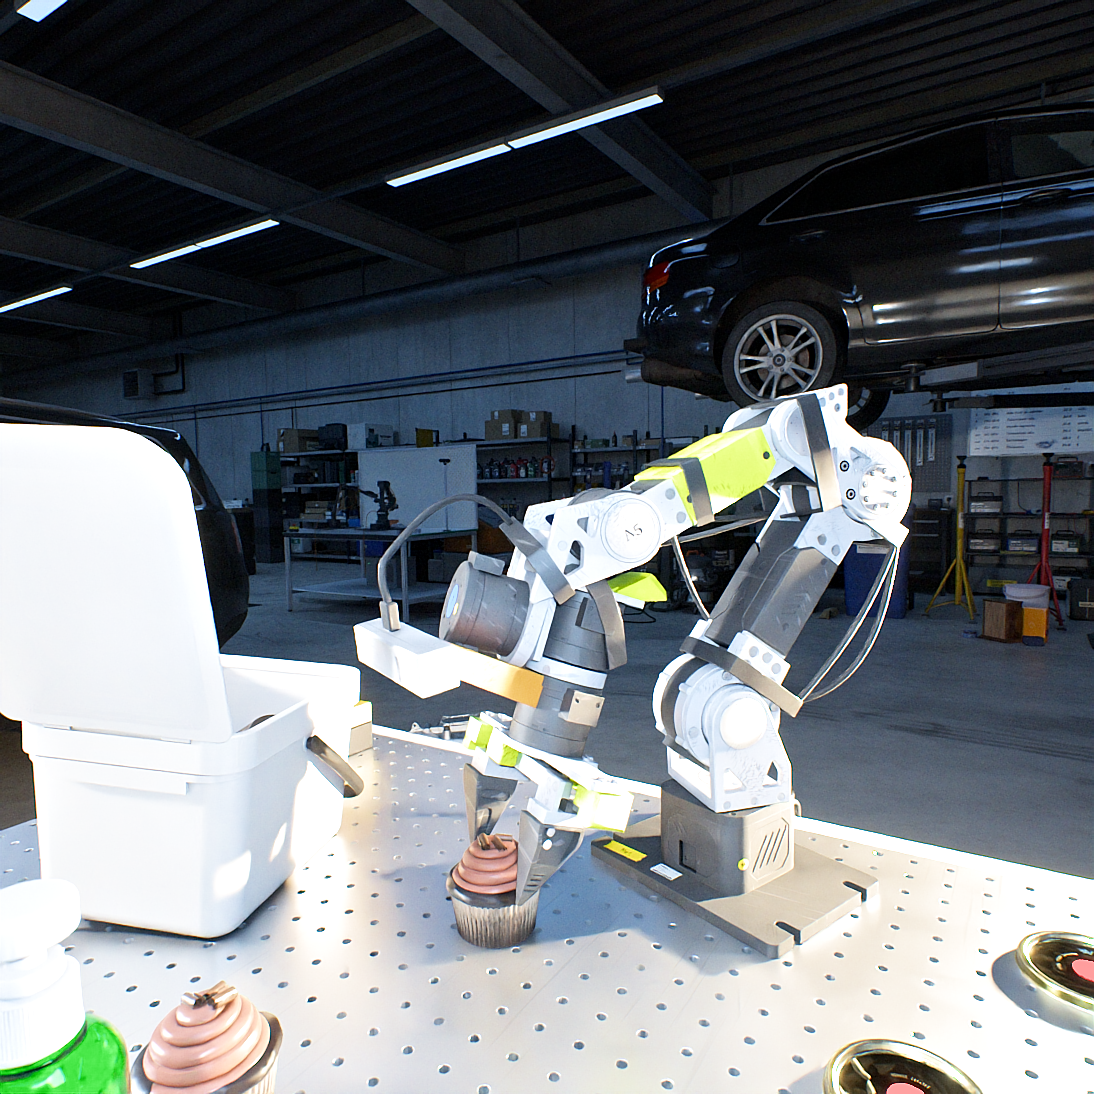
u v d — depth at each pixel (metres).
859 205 3.955
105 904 0.506
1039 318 3.534
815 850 0.609
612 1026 0.415
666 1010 0.427
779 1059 0.389
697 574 6.999
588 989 0.446
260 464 12.752
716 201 9.436
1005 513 7.871
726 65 5.685
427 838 0.643
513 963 0.472
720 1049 0.397
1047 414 7.738
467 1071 0.385
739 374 4.308
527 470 10.619
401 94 7.168
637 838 0.616
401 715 4.031
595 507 0.484
